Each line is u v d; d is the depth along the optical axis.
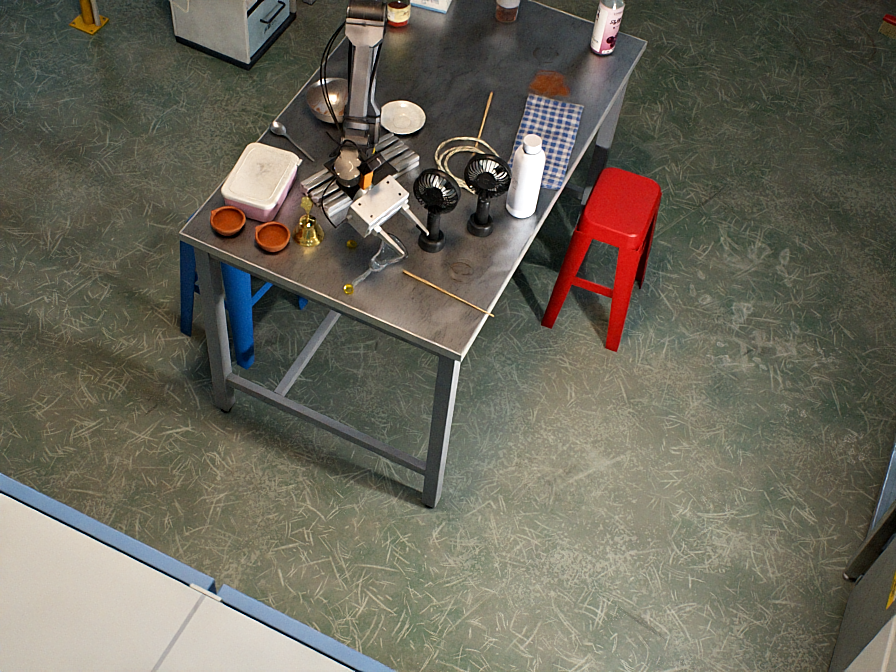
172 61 4.143
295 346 3.442
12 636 1.022
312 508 3.127
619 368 3.478
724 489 3.255
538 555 3.092
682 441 3.339
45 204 3.702
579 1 4.509
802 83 4.307
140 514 3.083
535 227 2.785
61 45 4.148
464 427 3.314
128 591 1.053
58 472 3.140
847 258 3.805
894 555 2.643
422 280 2.654
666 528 3.168
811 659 2.978
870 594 2.717
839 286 3.731
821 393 3.475
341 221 2.752
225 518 3.092
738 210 3.902
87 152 3.850
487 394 3.388
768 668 2.955
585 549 3.113
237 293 3.155
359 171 2.449
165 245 3.638
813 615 3.050
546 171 2.893
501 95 3.055
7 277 3.519
